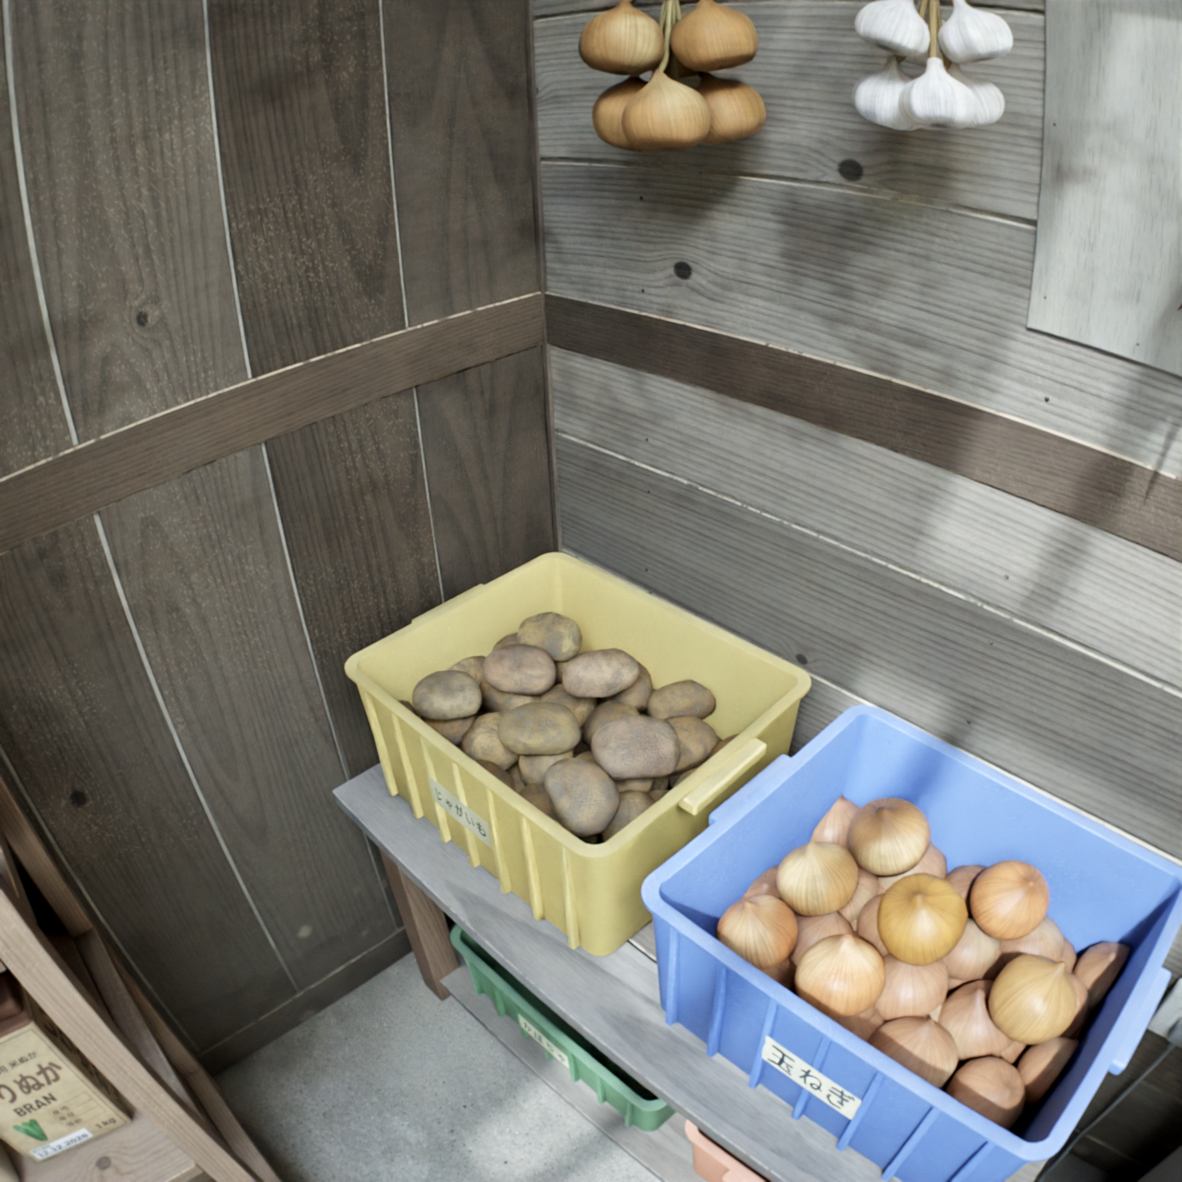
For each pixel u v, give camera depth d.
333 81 0.753
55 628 0.757
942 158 0.629
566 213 0.974
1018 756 0.808
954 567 0.790
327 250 0.833
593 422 1.090
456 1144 1.044
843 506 0.862
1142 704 0.680
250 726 0.977
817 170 0.720
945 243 0.664
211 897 1.011
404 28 0.779
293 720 1.021
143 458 0.770
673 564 1.087
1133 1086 0.768
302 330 0.849
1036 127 0.556
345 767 1.113
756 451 0.918
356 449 0.953
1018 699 0.786
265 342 0.824
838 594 0.912
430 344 0.969
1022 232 0.608
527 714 0.907
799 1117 0.647
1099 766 0.737
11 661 0.729
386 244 0.879
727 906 0.798
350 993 1.268
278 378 0.849
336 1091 1.110
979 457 0.722
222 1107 0.977
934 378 0.729
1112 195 0.533
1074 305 0.598
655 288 0.926
